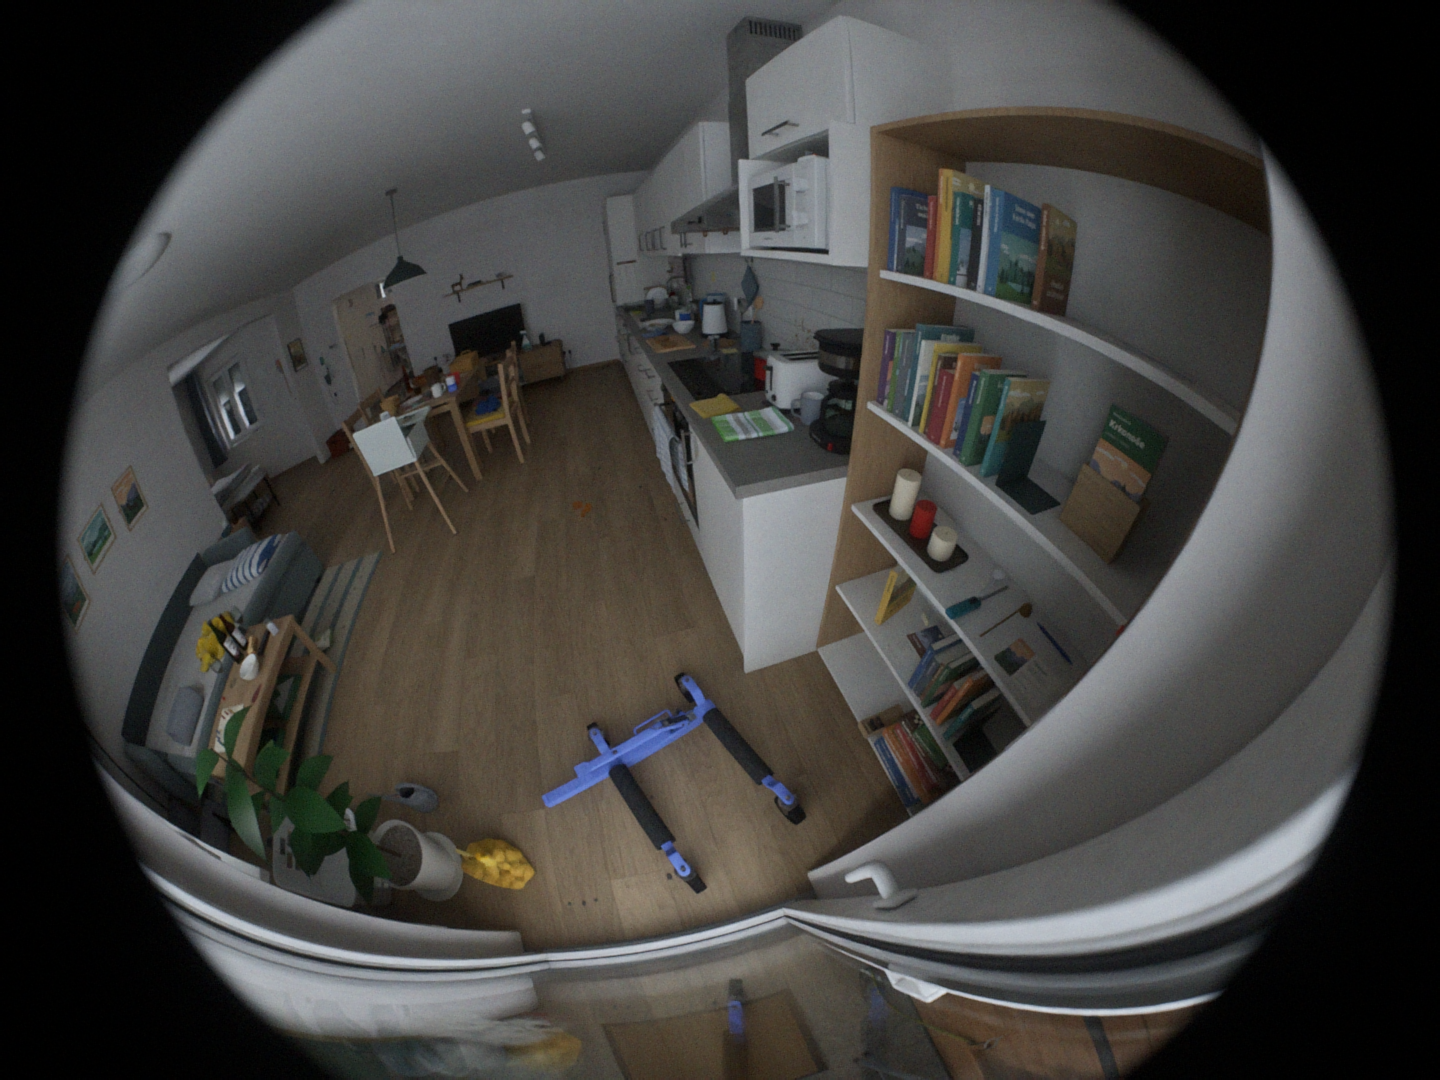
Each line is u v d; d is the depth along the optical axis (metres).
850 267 1.208
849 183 0.643
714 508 1.469
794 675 1.636
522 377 4.759
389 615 1.893
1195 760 0.088
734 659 1.710
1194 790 0.060
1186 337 0.321
